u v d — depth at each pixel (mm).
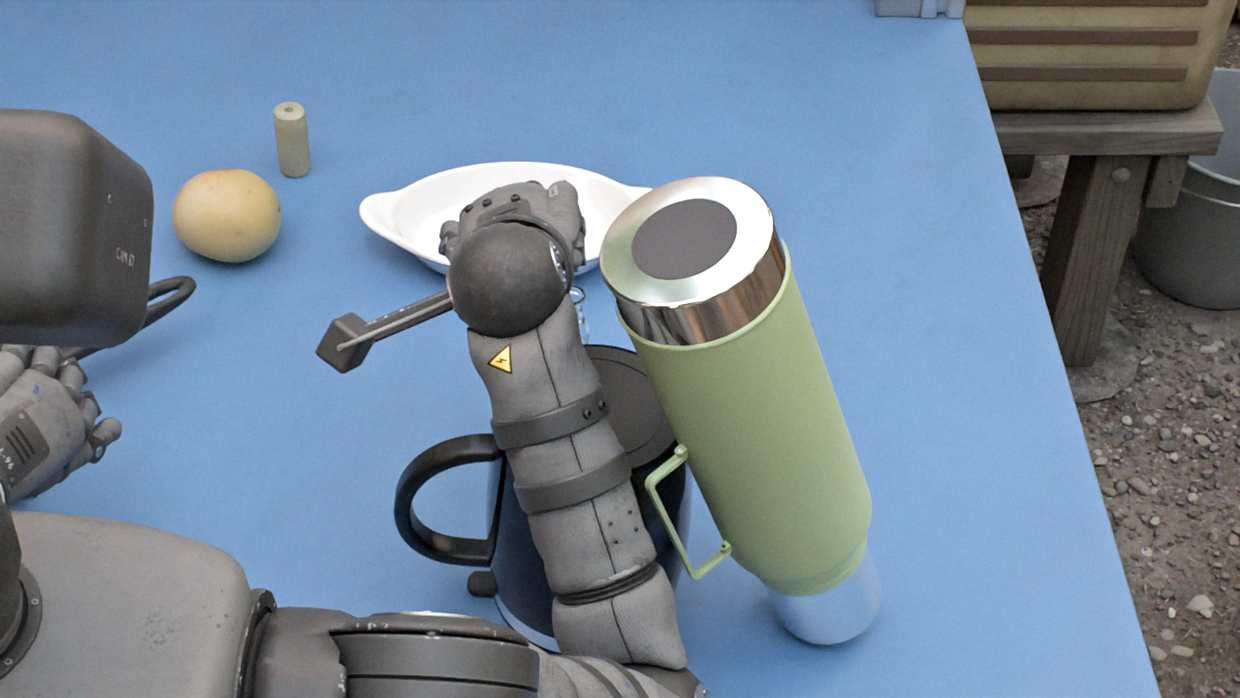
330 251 1457
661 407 1110
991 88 2102
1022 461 1319
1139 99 2122
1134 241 2607
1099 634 1210
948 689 1174
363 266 1446
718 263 944
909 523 1273
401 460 1299
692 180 991
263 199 1411
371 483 1283
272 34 1669
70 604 728
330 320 1400
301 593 1211
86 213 591
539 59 1655
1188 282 2483
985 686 1176
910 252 1481
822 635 1172
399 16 1696
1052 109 2129
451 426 1325
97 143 598
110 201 610
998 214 1519
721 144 1574
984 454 1323
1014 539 1266
